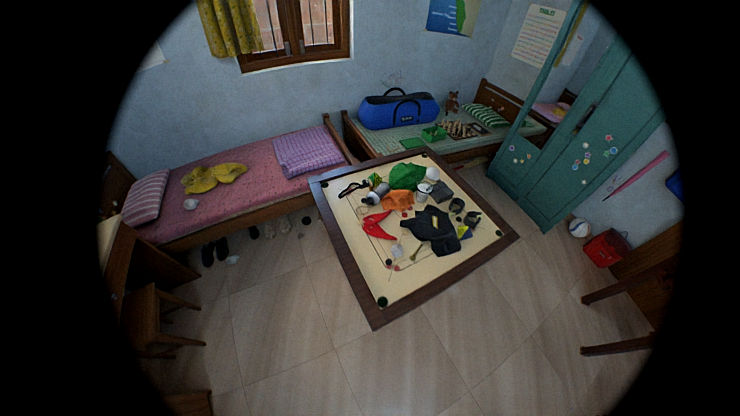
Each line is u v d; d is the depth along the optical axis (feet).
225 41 2.695
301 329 3.538
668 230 3.126
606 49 2.476
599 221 5.047
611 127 3.018
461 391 3.073
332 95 5.151
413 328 3.755
